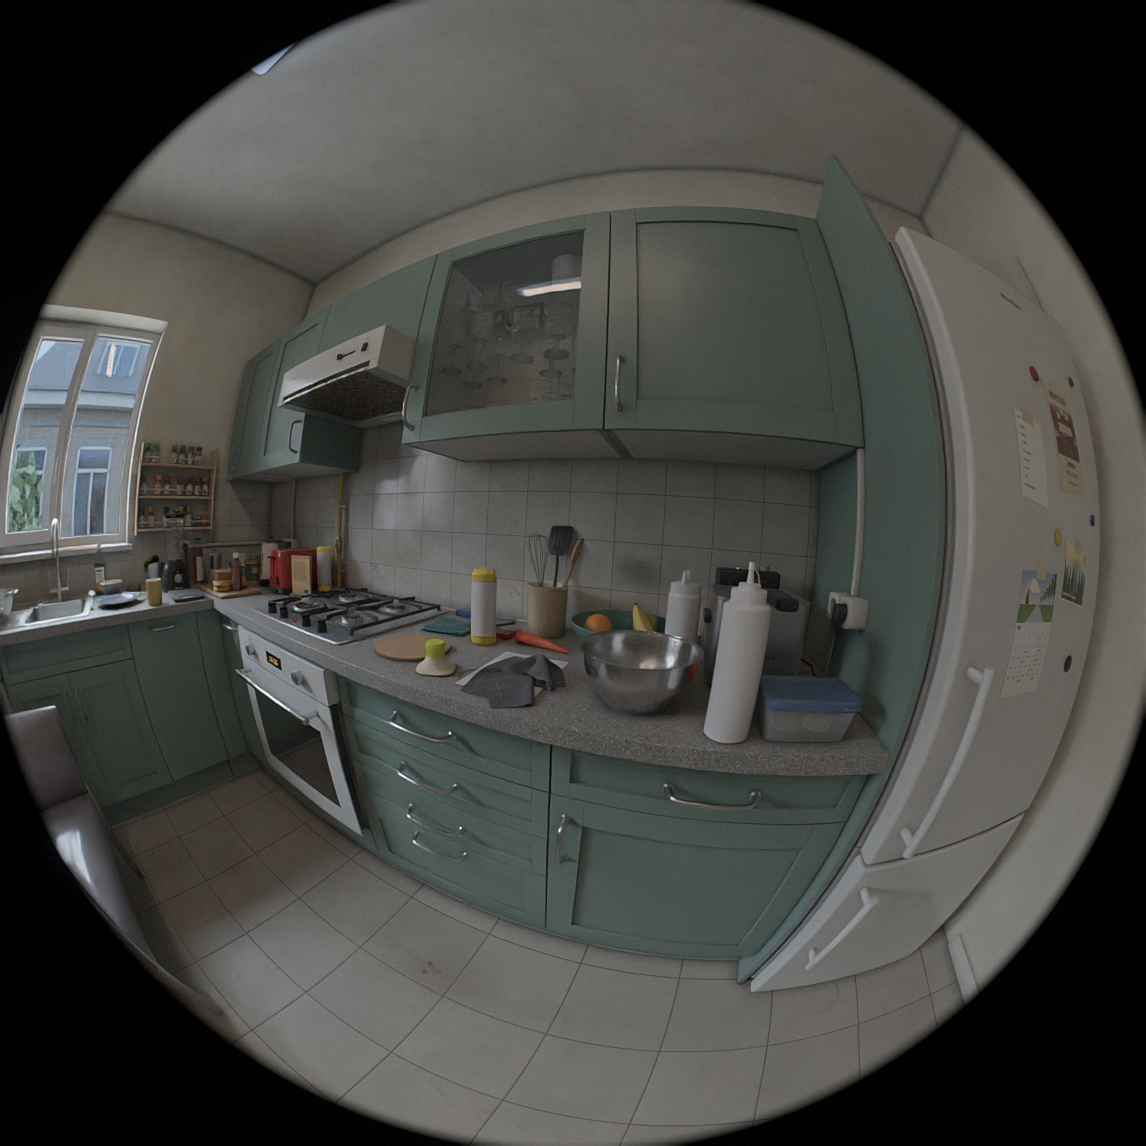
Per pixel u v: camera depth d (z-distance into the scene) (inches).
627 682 22.74
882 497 21.84
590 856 24.84
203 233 23.53
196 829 24.89
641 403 30.26
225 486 56.24
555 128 29.04
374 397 42.70
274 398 48.93
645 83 17.03
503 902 28.65
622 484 44.29
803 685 21.75
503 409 34.27
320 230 44.18
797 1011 10.96
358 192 36.80
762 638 19.64
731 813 20.89
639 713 24.41
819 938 14.61
